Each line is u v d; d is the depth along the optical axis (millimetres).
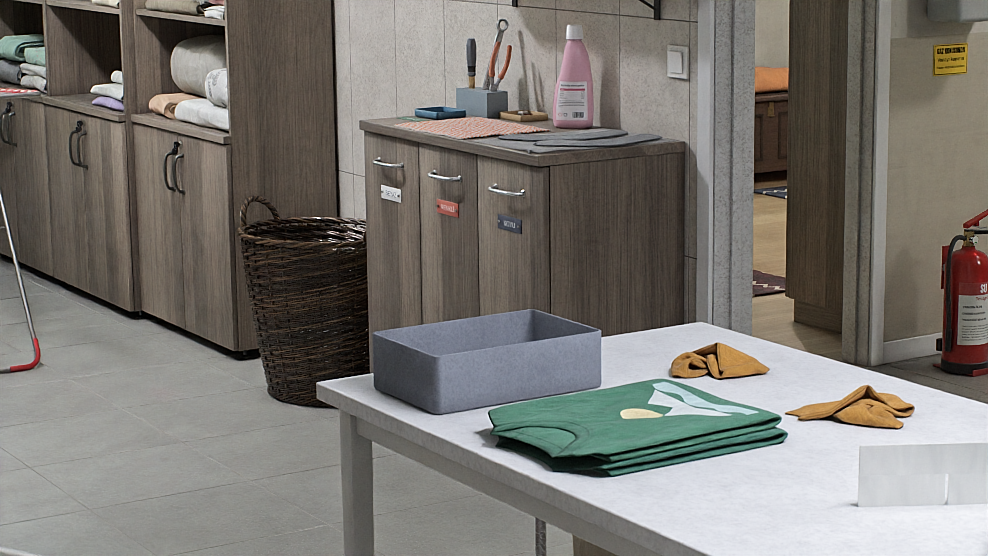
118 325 7374
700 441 2782
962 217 6755
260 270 6166
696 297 5259
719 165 5160
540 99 5797
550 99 5754
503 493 2849
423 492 5350
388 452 5722
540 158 5015
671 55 5225
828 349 6870
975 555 2379
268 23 6668
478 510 5194
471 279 5376
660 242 5251
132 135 7323
